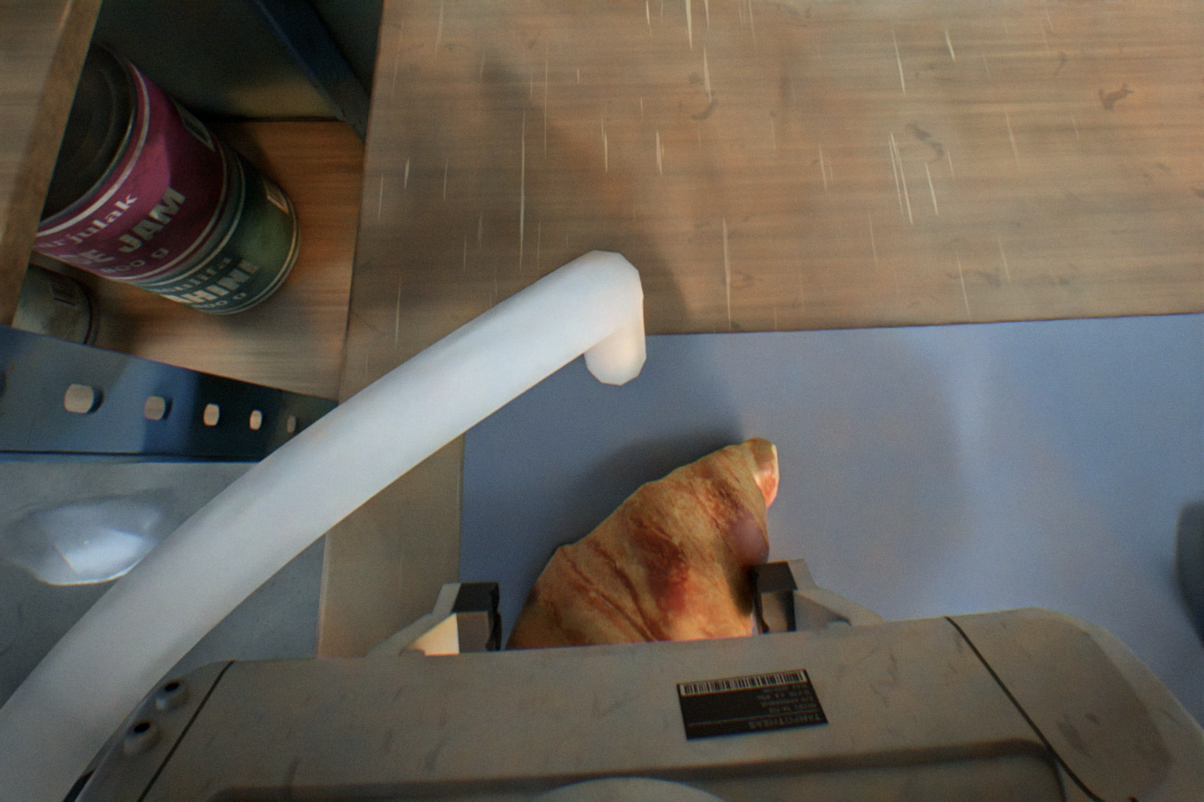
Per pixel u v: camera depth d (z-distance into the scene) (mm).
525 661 165
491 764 137
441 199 289
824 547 236
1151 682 137
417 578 235
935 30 315
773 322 267
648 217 284
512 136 299
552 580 211
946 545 235
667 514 217
